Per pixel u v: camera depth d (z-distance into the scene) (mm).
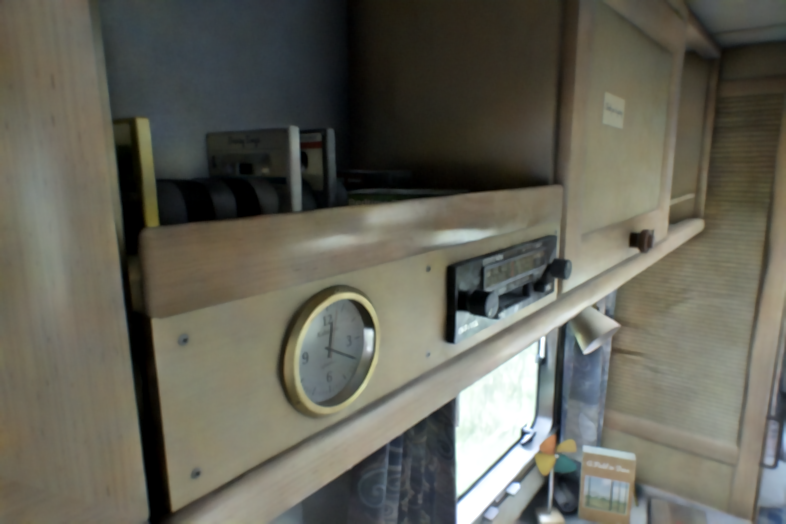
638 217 774
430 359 357
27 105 154
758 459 1271
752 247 1215
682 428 1379
